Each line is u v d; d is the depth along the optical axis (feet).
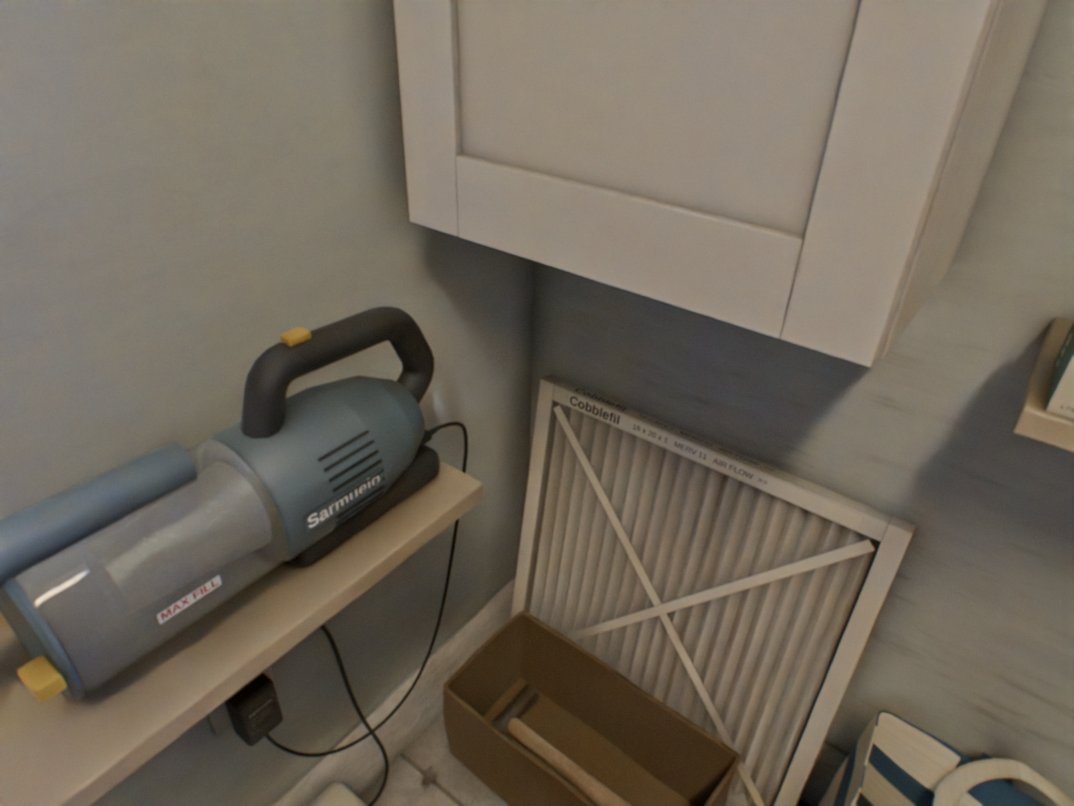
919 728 2.407
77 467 1.642
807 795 3.101
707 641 2.938
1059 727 2.310
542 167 1.730
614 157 1.599
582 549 3.196
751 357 2.419
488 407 2.927
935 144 1.194
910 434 2.198
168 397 1.764
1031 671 2.286
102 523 1.339
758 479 2.527
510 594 3.634
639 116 1.521
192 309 1.733
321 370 2.132
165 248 1.627
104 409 1.645
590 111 1.587
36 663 1.261
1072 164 1.684
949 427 2.117
